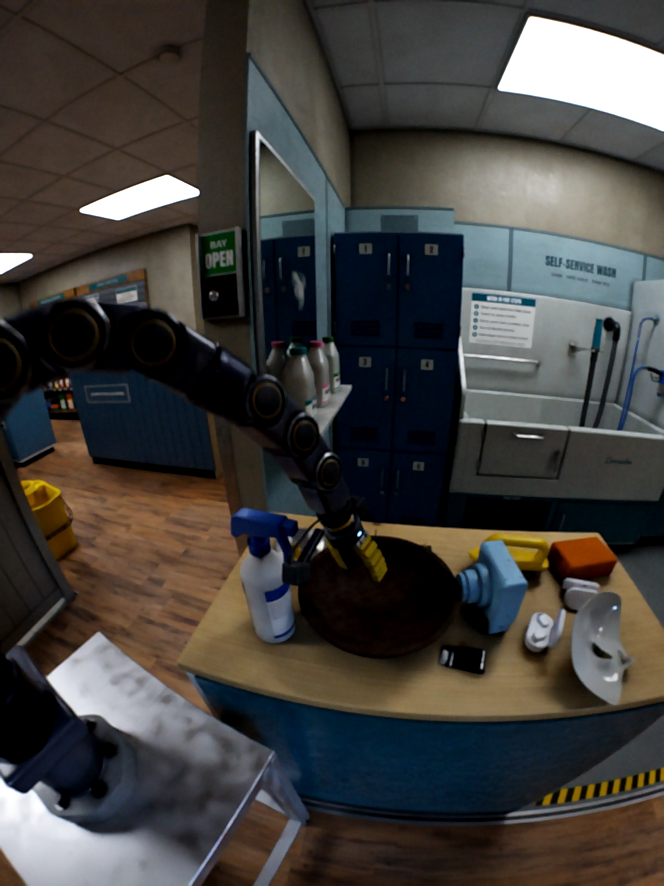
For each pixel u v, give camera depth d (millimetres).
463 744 370
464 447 1618
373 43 857
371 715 367
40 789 210
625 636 392
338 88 1208
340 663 425
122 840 207
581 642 366
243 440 818
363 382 1621
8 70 493
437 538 691
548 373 2047
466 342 2093
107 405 2714
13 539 1131
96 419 2811
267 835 620
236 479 869
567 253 1727
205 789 299
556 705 322
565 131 1276
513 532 691
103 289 4050
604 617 397
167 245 3686
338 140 1378
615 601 401
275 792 393
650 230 1486
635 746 690
